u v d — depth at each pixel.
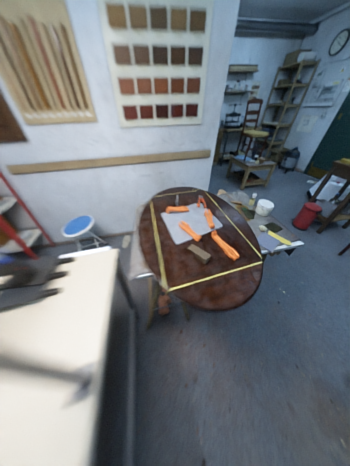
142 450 0.711
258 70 3.189
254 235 0.709
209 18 0.957
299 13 2.748
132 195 1.627
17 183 1.325
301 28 2.875
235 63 3.210
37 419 0.313
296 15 2.807
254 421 0.768
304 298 1.244
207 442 0.723
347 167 1.512
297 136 3.505
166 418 0.783
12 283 0.524
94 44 0.933
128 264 1.566
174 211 0.884
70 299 0.510
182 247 0.661
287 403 0.811
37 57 0.904
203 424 0.765
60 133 1.170
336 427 0.747
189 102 1.209
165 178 1.584
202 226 0.766
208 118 1.317
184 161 1.512
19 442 0.291
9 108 1.018
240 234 0.717
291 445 0.711
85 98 1.064
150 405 0.818
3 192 1.347
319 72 2.903
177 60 1.040
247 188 2.918
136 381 0.892
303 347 0.995
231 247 0.653
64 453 0.281
